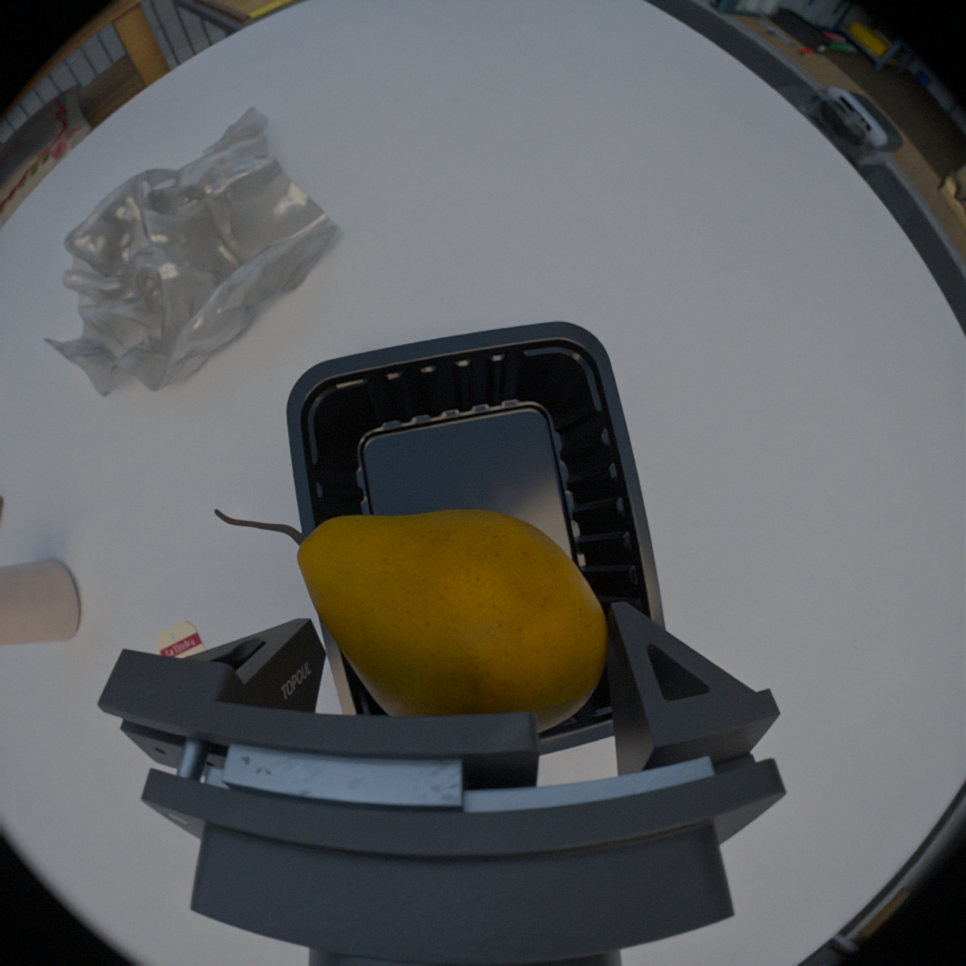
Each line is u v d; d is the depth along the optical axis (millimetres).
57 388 236
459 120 280
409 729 66
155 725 64
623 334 265
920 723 248
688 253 277
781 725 242
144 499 234
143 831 200
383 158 271
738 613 249
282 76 281
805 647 250
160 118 271
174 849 201
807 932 211
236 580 233
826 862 227
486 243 267
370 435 246
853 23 1616
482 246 266
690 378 265
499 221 269
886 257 302
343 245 261
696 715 87
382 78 284
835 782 238
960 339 304
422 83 285
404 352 203
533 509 248
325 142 271
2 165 288
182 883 195
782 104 322
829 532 260
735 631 248
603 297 267
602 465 217
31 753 194
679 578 250
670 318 269
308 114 275
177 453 239
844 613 254
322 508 201
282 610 233
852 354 280
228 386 246
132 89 419
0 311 238
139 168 262
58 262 247
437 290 261
